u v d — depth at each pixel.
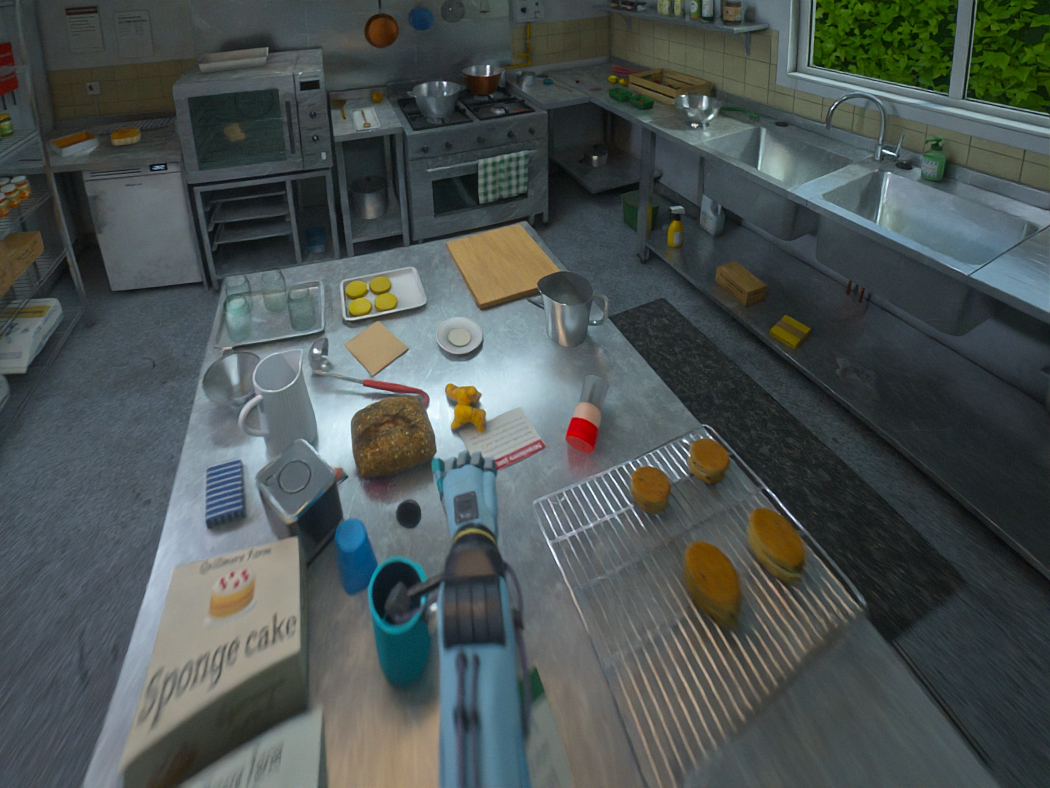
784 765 0.393
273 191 2.475
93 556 1.048
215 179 2.255
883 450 1.180
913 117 1.521
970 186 1.302
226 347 0.943
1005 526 0.922
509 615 0.342
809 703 0.417
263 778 0.352
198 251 2.312
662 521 0.578
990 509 0.946
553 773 0.386
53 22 2.580
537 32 3.381
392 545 0.582
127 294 2.280
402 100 3.062
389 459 0.693
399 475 0.703
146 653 0.462
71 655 0.889
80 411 1.525
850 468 1.148
